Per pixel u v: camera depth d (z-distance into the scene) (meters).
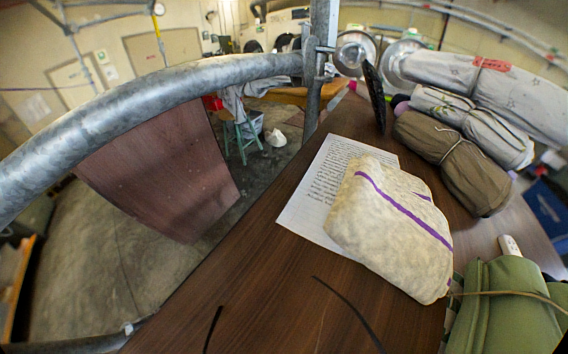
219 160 0.707
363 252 0.091
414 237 0.085
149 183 0.398
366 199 0.119
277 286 0.095
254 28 2.188
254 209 0.159
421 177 0.175
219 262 0.110
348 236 0.101
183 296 0.079
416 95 0.217
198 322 0.063
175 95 0.118
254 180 1.134
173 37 2.005
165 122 0.393
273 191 0.179
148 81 0.090
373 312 0.064
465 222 0.094
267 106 2.558
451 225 0.100
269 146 1.502
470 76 0.102
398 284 0.069
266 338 0.059
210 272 0.101
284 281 0.098
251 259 0.114
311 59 0.288
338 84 0.648
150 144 0.368
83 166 0.178
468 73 0.103
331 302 0.079
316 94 0.408
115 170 0.273
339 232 0.106
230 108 0.815
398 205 0.115
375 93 0.229
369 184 0.134
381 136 0.280
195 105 0.474
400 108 0.327
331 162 0.217
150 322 0.050
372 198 0.122
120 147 0.275
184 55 2.466
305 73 0.296
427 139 0.185
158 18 1.493
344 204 0.123
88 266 0.362
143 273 0.495
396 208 0.113
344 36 1.507
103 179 0.240
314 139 0.272
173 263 0.593
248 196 1.012
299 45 0.285
